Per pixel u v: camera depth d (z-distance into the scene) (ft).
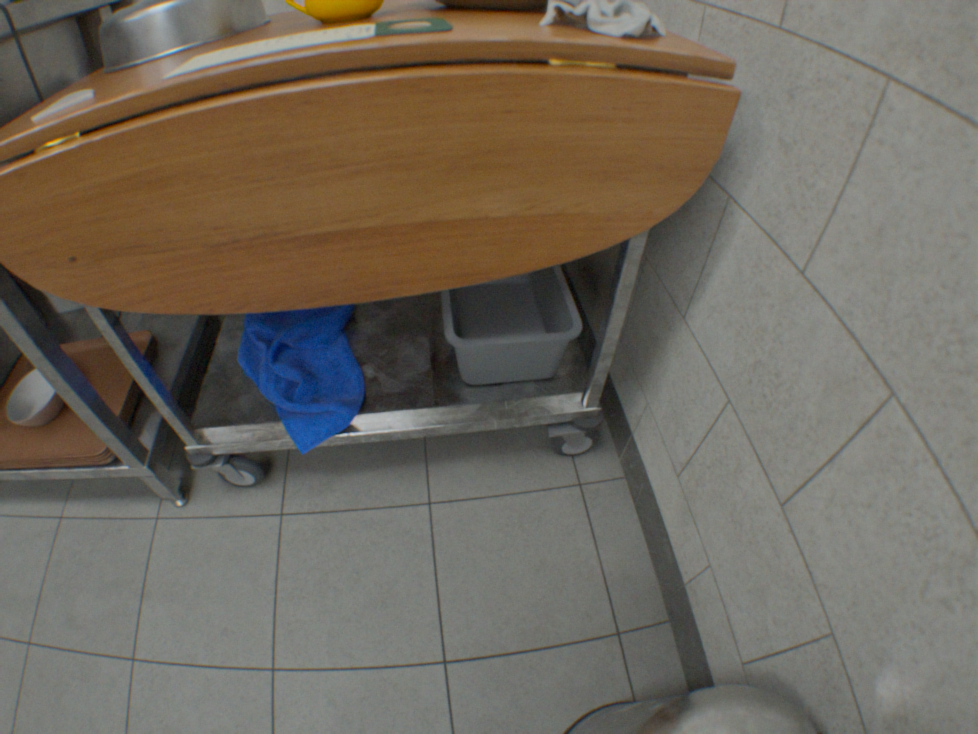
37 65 1.405
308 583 2.484
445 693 2.119
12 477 2.229
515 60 1.116
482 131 1.193
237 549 2.585
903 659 0.835
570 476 2.999
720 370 1.810
